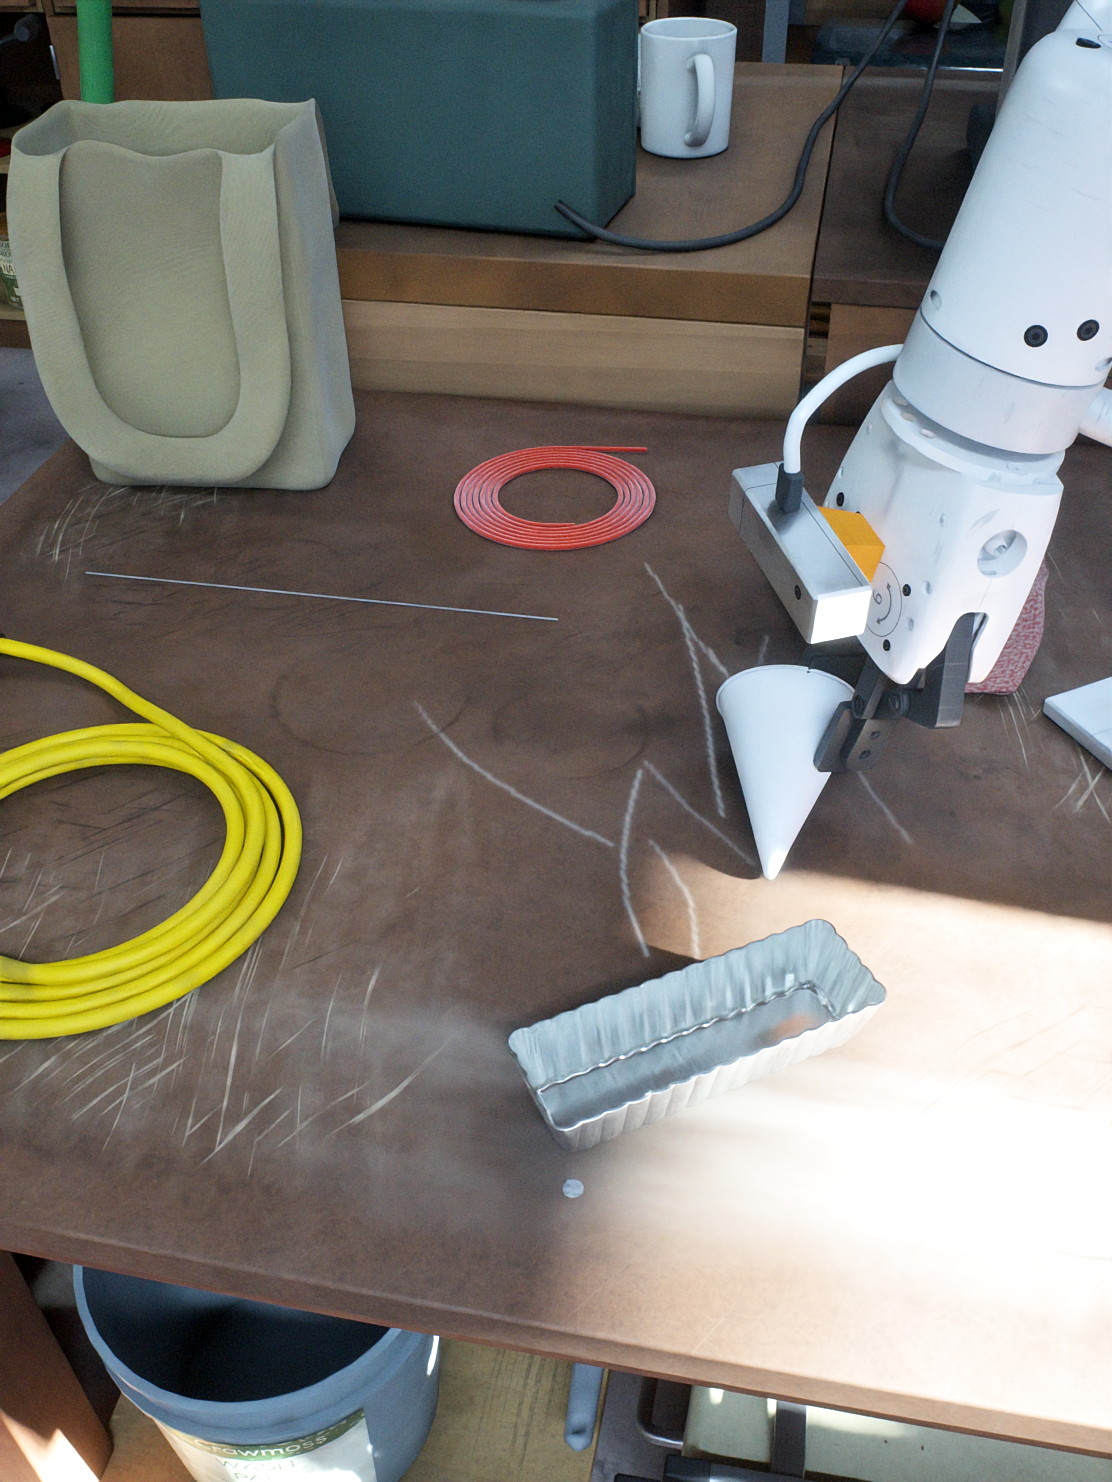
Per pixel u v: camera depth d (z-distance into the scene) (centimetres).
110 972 57.6
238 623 80.0
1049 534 53.3
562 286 97.9
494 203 98.9
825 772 64.4
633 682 74.9
